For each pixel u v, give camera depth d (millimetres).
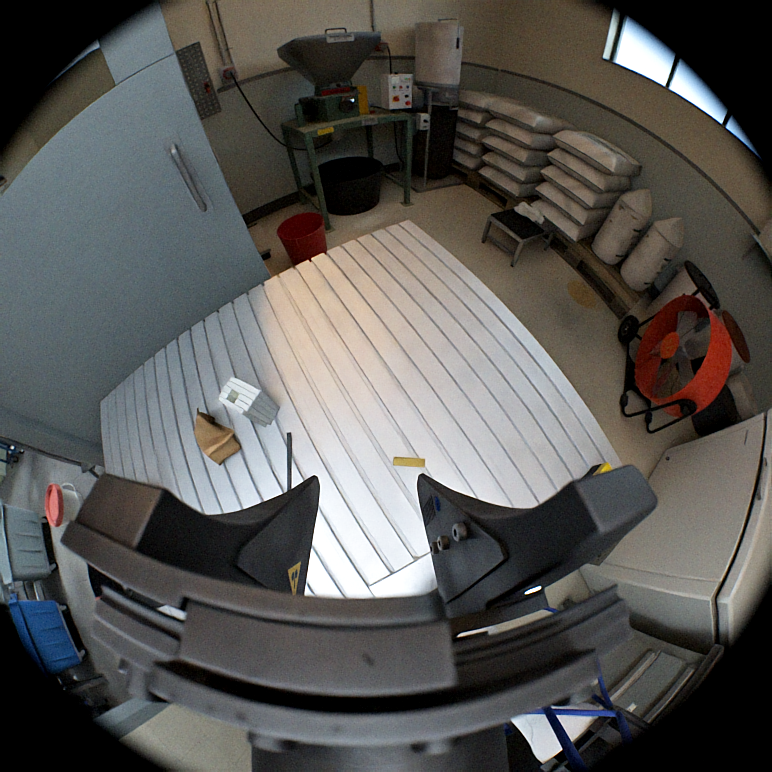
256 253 684
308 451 480
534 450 456
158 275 532
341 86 968
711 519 343
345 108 1054
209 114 953
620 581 545
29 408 396
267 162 1556
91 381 581
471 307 590
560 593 827
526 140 1231
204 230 525
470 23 736
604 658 331
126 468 467
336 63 776
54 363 421
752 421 353
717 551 232
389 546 408
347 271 651
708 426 897
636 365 1148
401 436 496
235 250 633
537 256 1643
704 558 266
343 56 731
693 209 713
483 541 59
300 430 497
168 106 218
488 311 585
